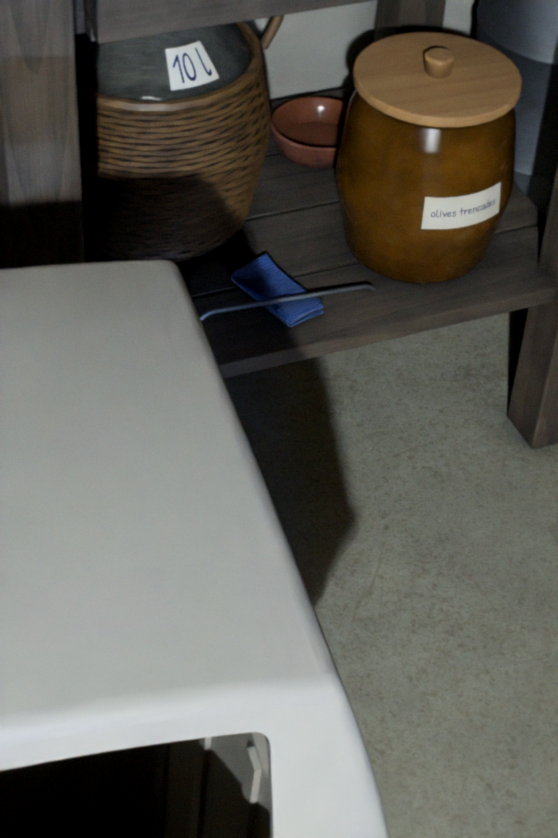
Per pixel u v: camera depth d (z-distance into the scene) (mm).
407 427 1998
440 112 1645
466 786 1598
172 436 870
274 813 796
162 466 851
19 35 1309
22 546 797
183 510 830
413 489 1915
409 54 1733
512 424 2011
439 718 1660
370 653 1721
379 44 1747
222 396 906
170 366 919
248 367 1706
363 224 1760
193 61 1659
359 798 809
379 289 1799
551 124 2030
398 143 1673
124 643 764
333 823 812
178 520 824
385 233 1746
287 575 812
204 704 753
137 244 1772
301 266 1826
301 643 784
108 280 989
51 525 809
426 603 1779
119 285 985
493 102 1664
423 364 2092
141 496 832
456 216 1715
